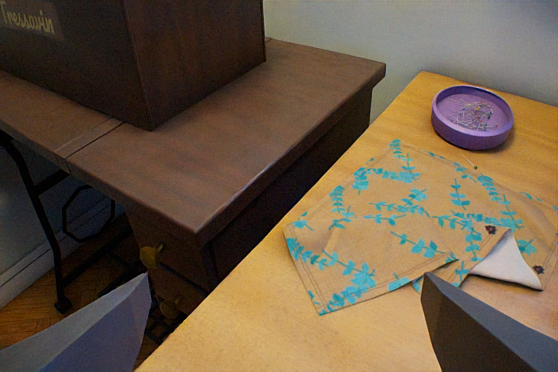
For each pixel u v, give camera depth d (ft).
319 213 1.320
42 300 3.984
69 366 0.265
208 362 0.946
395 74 2.273
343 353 0.950
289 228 1.197
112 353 0.323
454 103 1.749
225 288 1.114
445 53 2.040
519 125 1.683
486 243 1.143
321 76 1.947
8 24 1.913
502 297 1.036
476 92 1.792
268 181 1.446
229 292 1.103
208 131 1.611
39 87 2.049
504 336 0.269
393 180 1.430
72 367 0.268
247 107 1.744
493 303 1.024
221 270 1.447
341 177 1.461
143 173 1.421
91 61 1.612
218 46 1.783
